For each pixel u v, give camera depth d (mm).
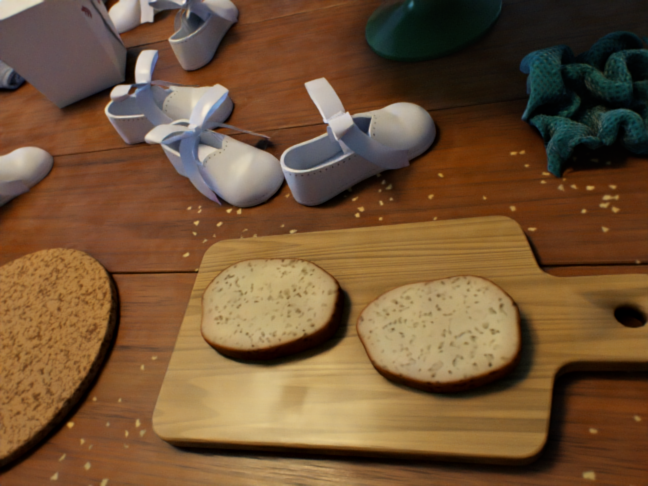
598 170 316
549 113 338
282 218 375
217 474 275
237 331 292
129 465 294
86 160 505
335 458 261
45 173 510
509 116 366
